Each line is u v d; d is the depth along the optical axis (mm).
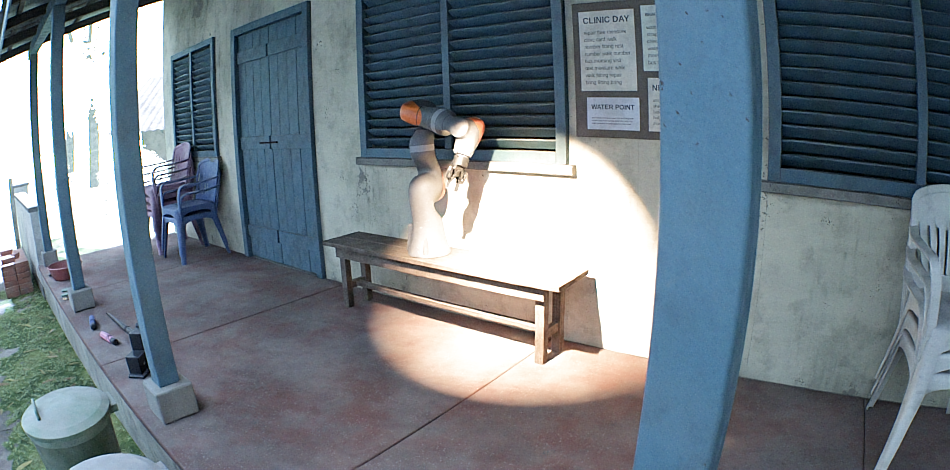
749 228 519
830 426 1710
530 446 1920
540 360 2587
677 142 547
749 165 502
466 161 2614
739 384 2188
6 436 2204
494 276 2598
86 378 3120
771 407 1951
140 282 1917
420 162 2900
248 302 3579
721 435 612
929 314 1191
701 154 532
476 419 2133
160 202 4988
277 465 1797
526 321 2735
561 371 2508
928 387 1207
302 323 3204
